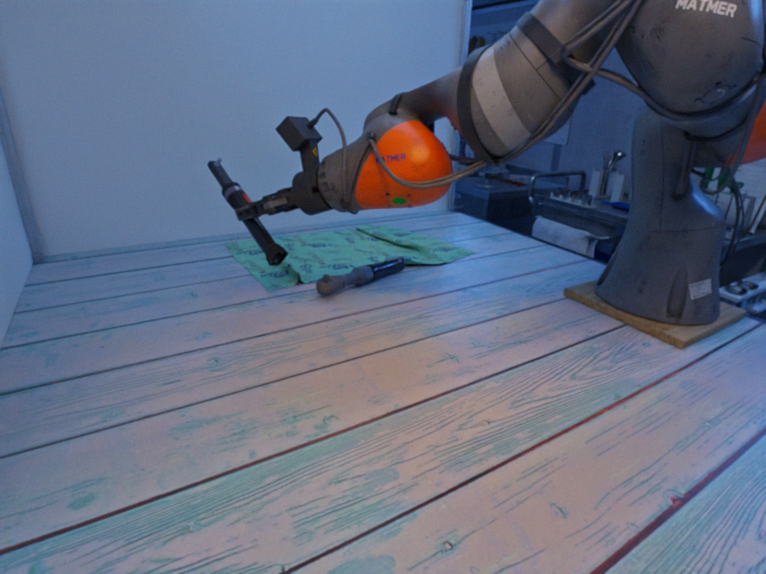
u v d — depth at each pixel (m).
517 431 0.559
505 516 0.441
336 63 1.259
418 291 0.953
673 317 0.816
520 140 0.551
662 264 0.813
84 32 0.941
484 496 0.463
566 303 0.928
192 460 0.490
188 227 1.205
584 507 0.454
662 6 0.408
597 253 2.007
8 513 0.412
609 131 2.150
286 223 1.352
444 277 1.034
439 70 1.443
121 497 0.439
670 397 0.636
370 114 0.688
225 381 0.629
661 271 0.815
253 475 0.476
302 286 0.951
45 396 0.576
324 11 1.191
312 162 0.718
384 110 0.673
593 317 0.872
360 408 0.588
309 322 0.803
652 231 0.818
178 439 0.519
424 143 0.625
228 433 0.533
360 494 0.459
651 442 0.548
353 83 1.307
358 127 1.365
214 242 1.199
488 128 0.542
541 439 0.547
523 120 0.523
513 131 0.538
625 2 0.421
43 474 0.459
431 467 0.498
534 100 0.508
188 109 1.104
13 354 0.662
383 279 1.007
